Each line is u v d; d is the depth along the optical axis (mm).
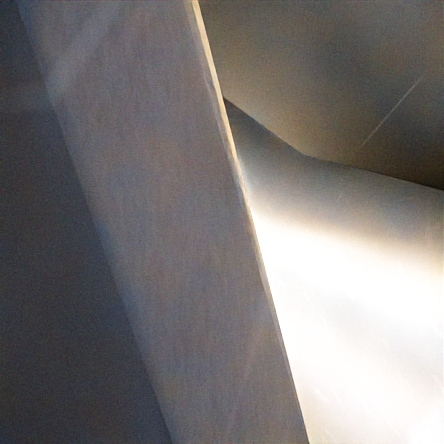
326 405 91
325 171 103
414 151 116
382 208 100
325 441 91
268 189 98
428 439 89
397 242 97
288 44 112
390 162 118
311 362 92
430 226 99
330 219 98
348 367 91
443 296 94
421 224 99
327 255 95
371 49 109
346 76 112
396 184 105
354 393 91
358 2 105
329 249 96
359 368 91
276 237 96
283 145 105
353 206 99
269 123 121
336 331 92
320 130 119
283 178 100
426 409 90
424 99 110
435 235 98
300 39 111
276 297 94
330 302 93
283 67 114
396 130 115
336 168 105
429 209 101
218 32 115
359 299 93
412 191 104
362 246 96
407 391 90
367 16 106
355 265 95
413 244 97
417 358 91
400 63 108
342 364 92
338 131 118
